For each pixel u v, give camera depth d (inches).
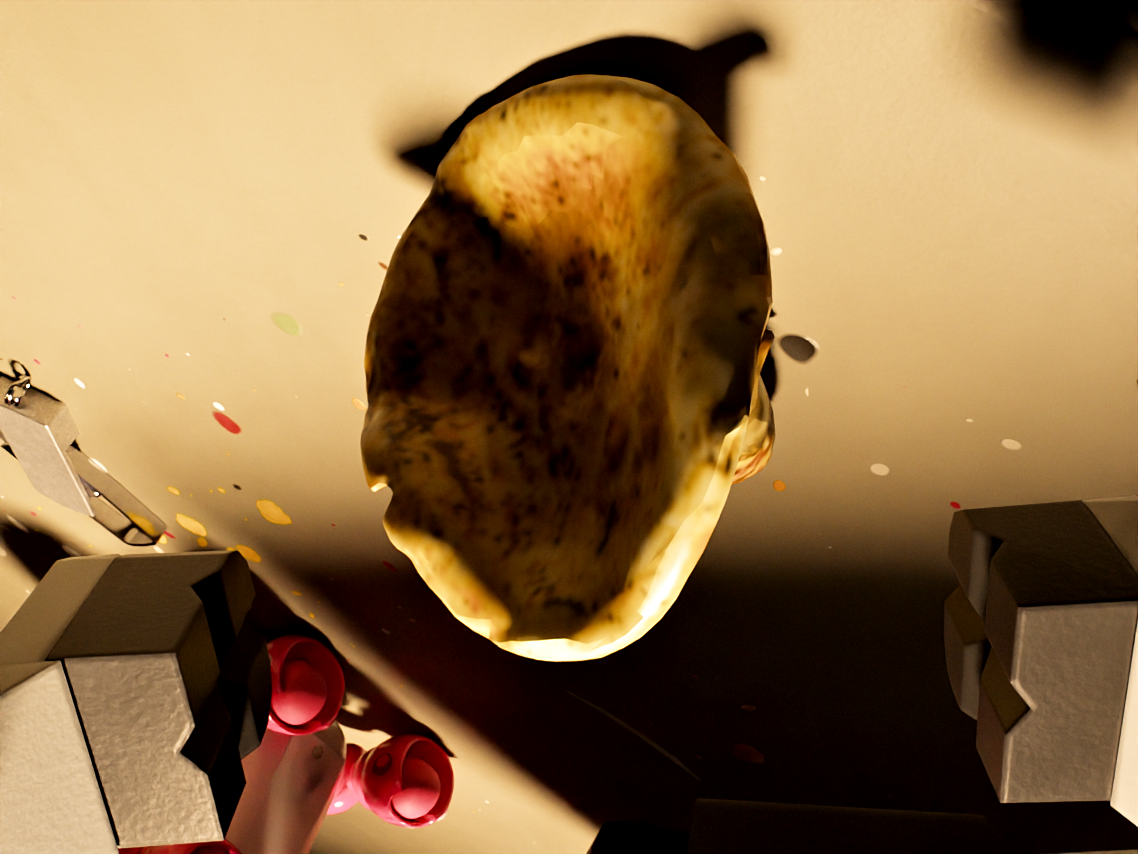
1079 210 4.85
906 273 5.49
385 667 12.81
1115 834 8.91
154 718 3.51
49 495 12.10
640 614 4.78
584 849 15.10
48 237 8.55
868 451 6.61
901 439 6.42
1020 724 3.50
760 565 8.02
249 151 6.81
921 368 5.93
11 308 9.71
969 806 9.56
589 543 5.19
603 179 5.23
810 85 4.92
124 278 8.55
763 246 4.68
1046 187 4.83
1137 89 4.36
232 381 9.11
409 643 11.94
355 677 13.51
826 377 6.28
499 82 5.61
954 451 6.31
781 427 6.76
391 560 10.51
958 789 9.41
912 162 5.01
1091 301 5.18
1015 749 3.54
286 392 8.89
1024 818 9.33
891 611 7.79
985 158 4.85
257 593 12.66
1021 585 3.42
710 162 4.84
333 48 5.89
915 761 9.34
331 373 8.39
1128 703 3.43
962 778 9.23
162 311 8.70
